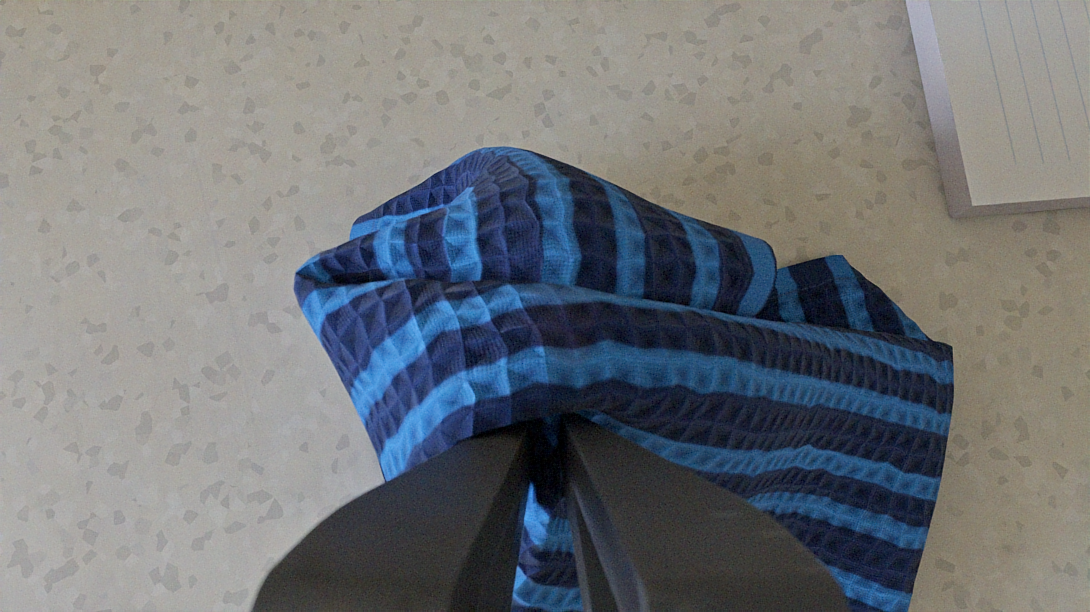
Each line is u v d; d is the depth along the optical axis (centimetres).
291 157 25.0
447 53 25.7
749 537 7.9
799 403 16.5
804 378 16.3
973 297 23.7
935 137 24.6
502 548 11.6
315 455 23.0
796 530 20.3
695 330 13.6
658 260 14.8
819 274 23.5
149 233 24.5
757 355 14.7
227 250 24.4
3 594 22.3
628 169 24.7
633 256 14.5
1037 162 23.1
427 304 13.1
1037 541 22.1
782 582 7.0
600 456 11.0
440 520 8.5
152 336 23.8
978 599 21.8
